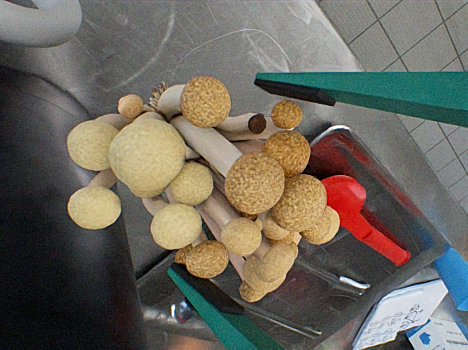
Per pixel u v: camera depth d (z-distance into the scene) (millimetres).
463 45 1814
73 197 118
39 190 266
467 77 96
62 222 262
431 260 823
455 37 1766
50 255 239
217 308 125
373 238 656
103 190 120
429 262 823
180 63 387
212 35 382
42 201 261
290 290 714
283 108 147
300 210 137
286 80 138
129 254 323
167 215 122
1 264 218
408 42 1683
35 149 287
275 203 131
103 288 255
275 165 126
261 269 142
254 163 122
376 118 535
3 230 232
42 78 348
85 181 306
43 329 209
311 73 131
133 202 466
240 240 129
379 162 561
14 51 327
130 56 365
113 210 121
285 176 144
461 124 104
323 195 143
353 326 920
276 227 150
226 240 130
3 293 209
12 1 307
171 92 141
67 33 158
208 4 363
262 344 113
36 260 231
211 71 404
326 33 428
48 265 234
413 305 963
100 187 121
